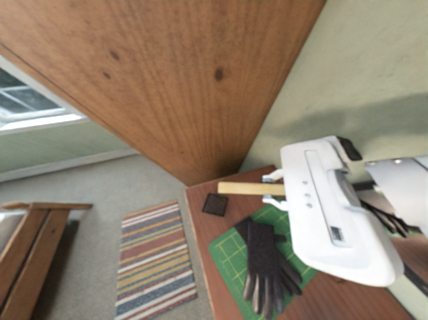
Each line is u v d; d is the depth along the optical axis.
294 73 0.345
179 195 1.439
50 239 0.961
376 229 0.101
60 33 0.175
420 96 0.182
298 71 0.333
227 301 0.313
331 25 0.241
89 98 0.260
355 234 0.104
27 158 1.398
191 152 0.609
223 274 0.344
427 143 0.191
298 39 0.277
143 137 0.414
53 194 1.461
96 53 0.203
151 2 0.174
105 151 1.672
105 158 1.720
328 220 0.126
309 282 0.334
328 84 0.281
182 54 0.239
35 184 1.552
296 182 0.170
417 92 0.183
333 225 0.121
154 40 0.210
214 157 0.754
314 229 0.129
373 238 0.094
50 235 0.969
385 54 0.196
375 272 0.087
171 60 0.242
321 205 0.137
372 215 0.119
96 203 1.384
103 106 0.284
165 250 1.094
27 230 0.868
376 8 0.188
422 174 0.088
